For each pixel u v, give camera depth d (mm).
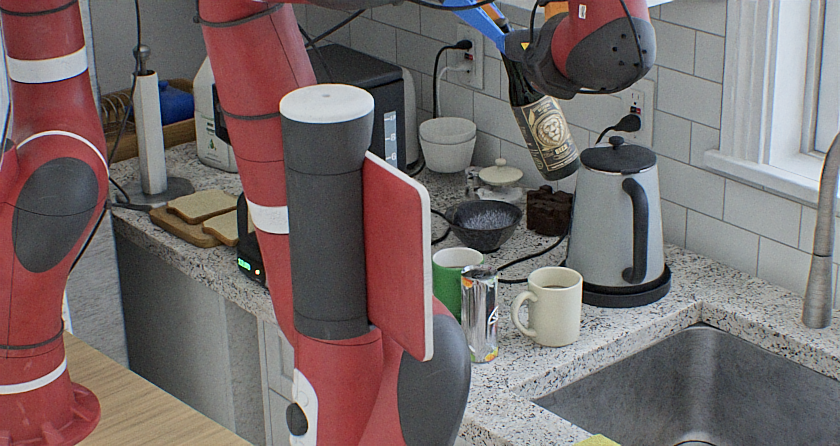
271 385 2483
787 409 2245
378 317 1348
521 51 1812
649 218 2283
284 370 2451
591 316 2282
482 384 2096
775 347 2233
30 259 1827
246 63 1432
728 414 2342
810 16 2281
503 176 2623
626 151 2296
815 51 2292
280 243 1525
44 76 1964
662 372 2314
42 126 1936
